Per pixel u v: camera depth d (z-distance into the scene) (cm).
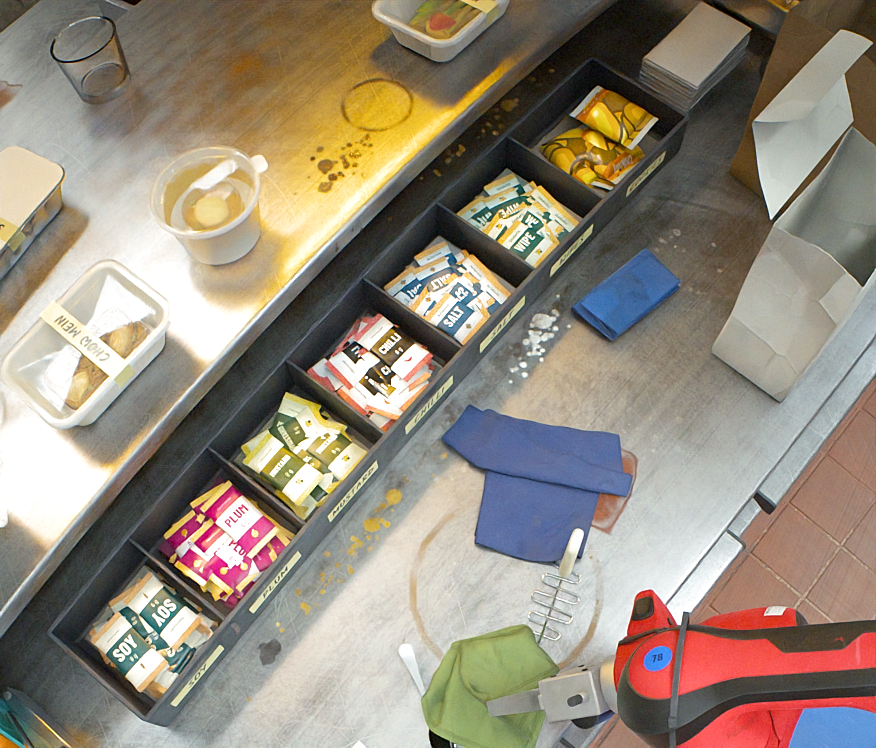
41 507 90.2
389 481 106.0
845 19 94.8
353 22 95.8
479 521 104.6
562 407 106.9
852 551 197.6
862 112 86.0
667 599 105.0
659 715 67.6
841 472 199.3
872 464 199.5
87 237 93.0
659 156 105.3
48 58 112.4
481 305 104.4
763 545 197.6
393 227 109.1
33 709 99.8
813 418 108.1
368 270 101.1
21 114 94.9
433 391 101.1
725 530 106.2
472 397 107.0
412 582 104.8
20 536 89.9
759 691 64.2
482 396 107.0
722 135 110.7
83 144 94.3
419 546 105.3
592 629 104.4
